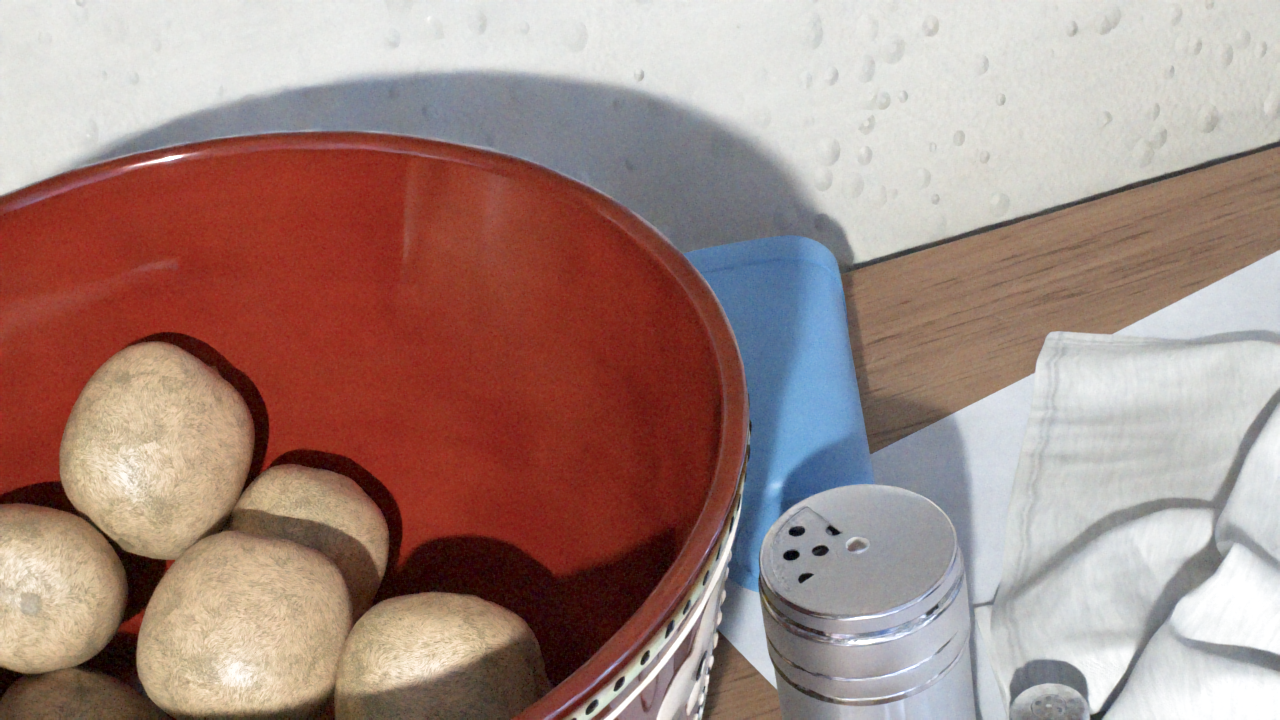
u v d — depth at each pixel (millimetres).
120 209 764
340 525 754
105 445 740
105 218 764
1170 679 831
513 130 1008
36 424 774
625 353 728
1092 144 1082
